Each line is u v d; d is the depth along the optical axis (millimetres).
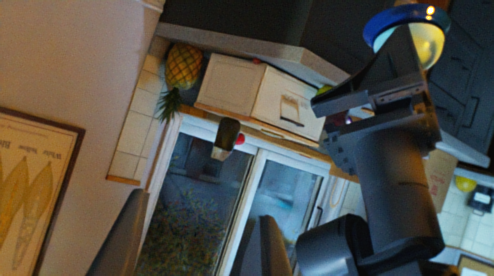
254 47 1975
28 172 2017
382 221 518
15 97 1927
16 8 1865
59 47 2001
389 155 543
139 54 2246
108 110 2200
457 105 2869
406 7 601
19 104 1942
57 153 2082
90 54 2093
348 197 3585
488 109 3184
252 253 111
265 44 1952
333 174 2859
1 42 1854
